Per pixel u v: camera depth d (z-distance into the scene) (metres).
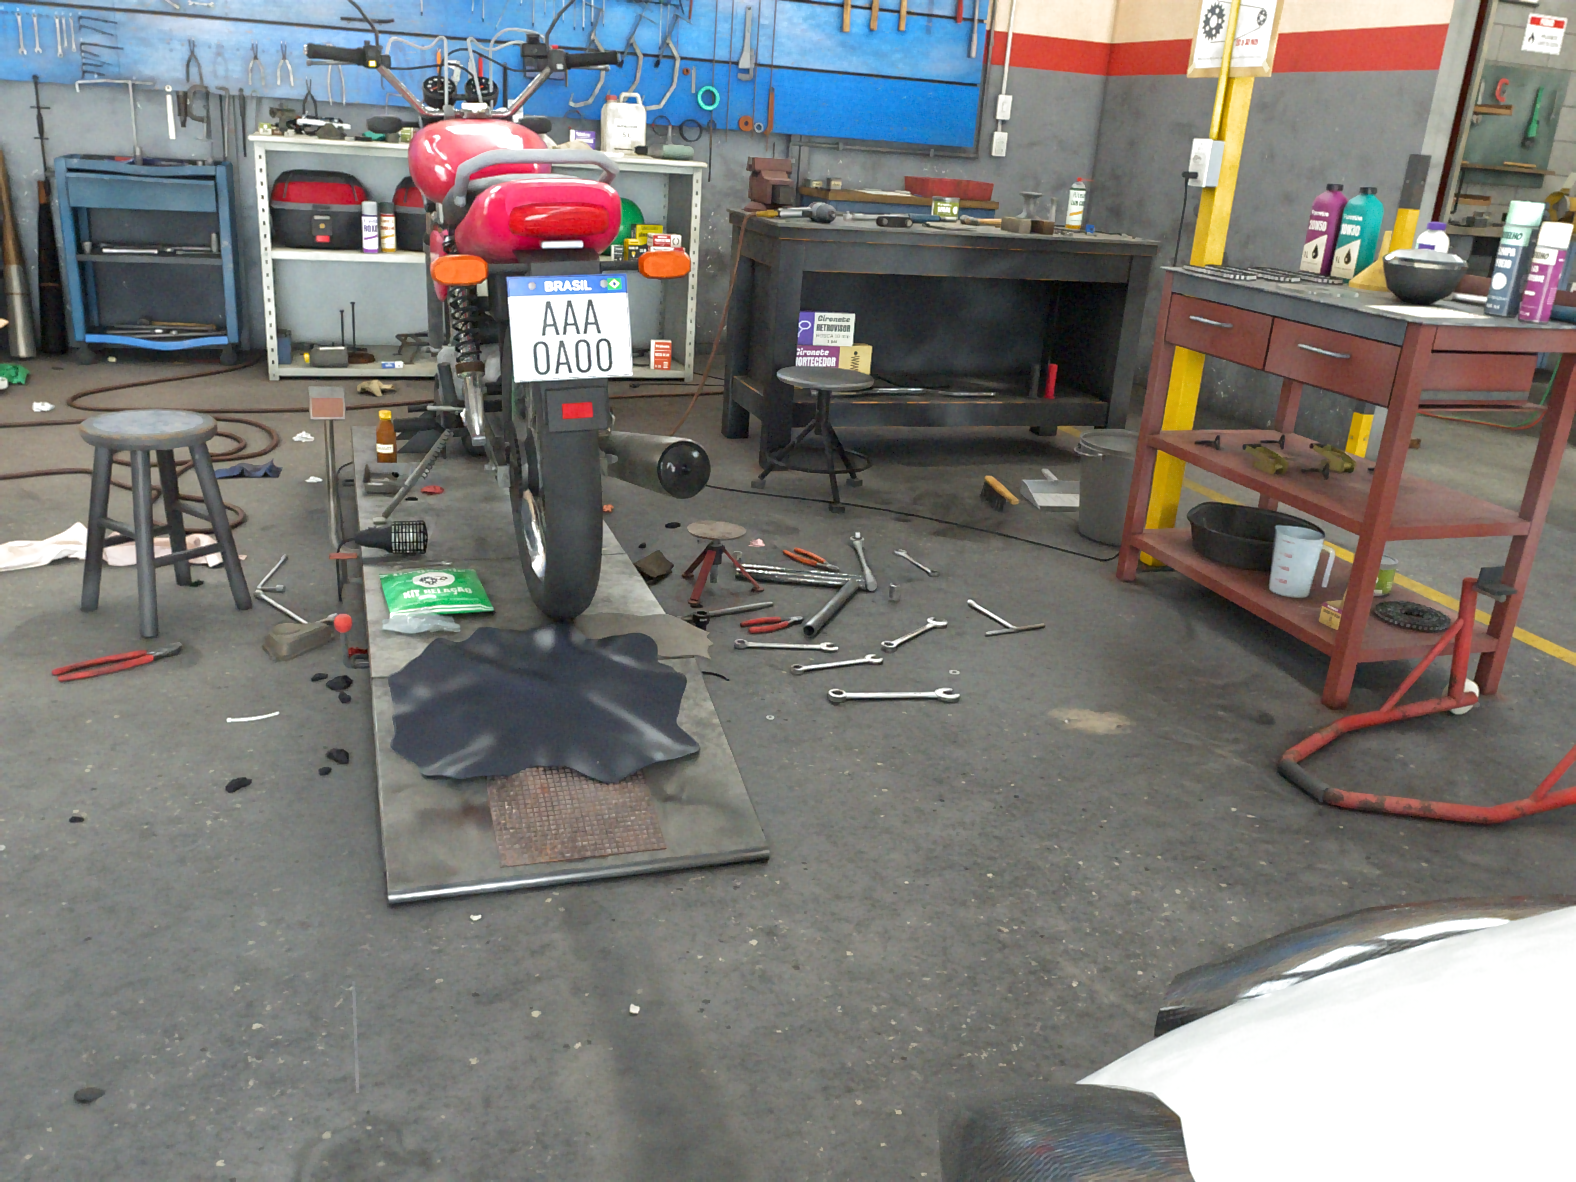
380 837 2.056
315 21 5.424
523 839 1.999
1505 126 7.639
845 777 2.361
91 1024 1.599
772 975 1.793
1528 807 2.366
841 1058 1.642
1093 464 3.831
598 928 1.868
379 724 2.170
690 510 3.908
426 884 1.900
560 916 1.889
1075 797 2.350
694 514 3.871
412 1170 1.418
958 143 6.535
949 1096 1.590
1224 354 3.098
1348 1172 0.325
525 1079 1.565
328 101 5.595
